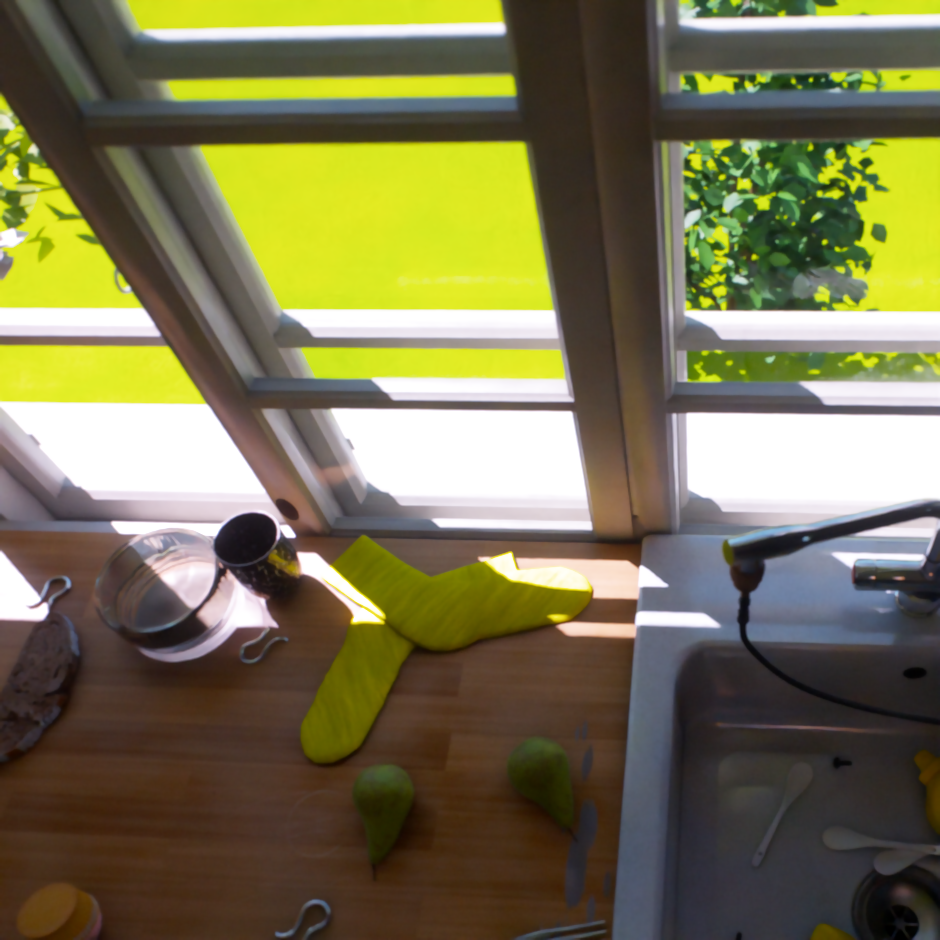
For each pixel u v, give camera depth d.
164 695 1.022
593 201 0.702
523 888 0.900
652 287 0.769
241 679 1.027
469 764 0.965
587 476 0.995
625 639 1.027
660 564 1.055
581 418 0.915
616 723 0.979
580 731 0.977
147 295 0.810
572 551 1.088
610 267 0.754
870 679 1.039
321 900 0.901
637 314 0.795
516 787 0.915
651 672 0.989
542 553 1.088
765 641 1.000
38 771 0.986
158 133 0.675
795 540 0.796
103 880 0.925
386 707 1.002
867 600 1.018
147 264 0.780
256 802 0.956
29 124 0.674
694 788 1.100
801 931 1.022
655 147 0.662
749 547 0.784
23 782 0.980
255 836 0.939
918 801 1.086
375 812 0.897
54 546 1.129
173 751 0.989
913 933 1.072
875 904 1.063
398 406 0.917
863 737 1.123
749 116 0.639
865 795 1.092
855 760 1.113
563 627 1.039
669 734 0.957
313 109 0.661
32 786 0.978
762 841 1.064
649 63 0.609
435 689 1.009
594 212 0.710
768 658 1.014
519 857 0.915
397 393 0.908
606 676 1.006
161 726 1.004
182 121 0.669
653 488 1.007
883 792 1.093
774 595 1.027
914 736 1.119
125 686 1.030
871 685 1.051
